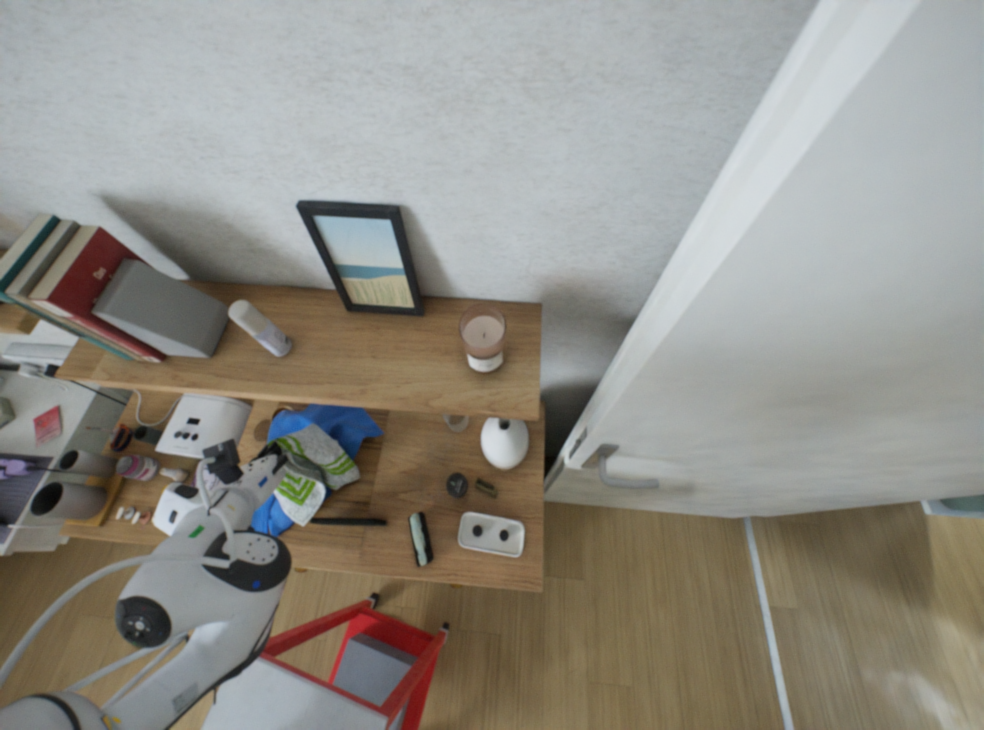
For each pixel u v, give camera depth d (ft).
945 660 4.769
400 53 1.093
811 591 5.111
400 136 1.321
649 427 1.986
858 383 1.328
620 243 1.687
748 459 2.404
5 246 2.108
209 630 1.560
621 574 5.222
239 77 1.191
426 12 1.002
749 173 0.747
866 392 1.387
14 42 1.155
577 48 1.045
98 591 5.195
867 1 0.508
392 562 2.841
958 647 4.826
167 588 1.400
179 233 1.883
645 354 1.315
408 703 4.086
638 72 1.084
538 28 1.012
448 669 4.780
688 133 1.227
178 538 1.569
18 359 3.354
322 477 2.977
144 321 1.750
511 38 1.037
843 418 1.636
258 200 1.643
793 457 2.270
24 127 1.418
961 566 5.223
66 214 1.829
